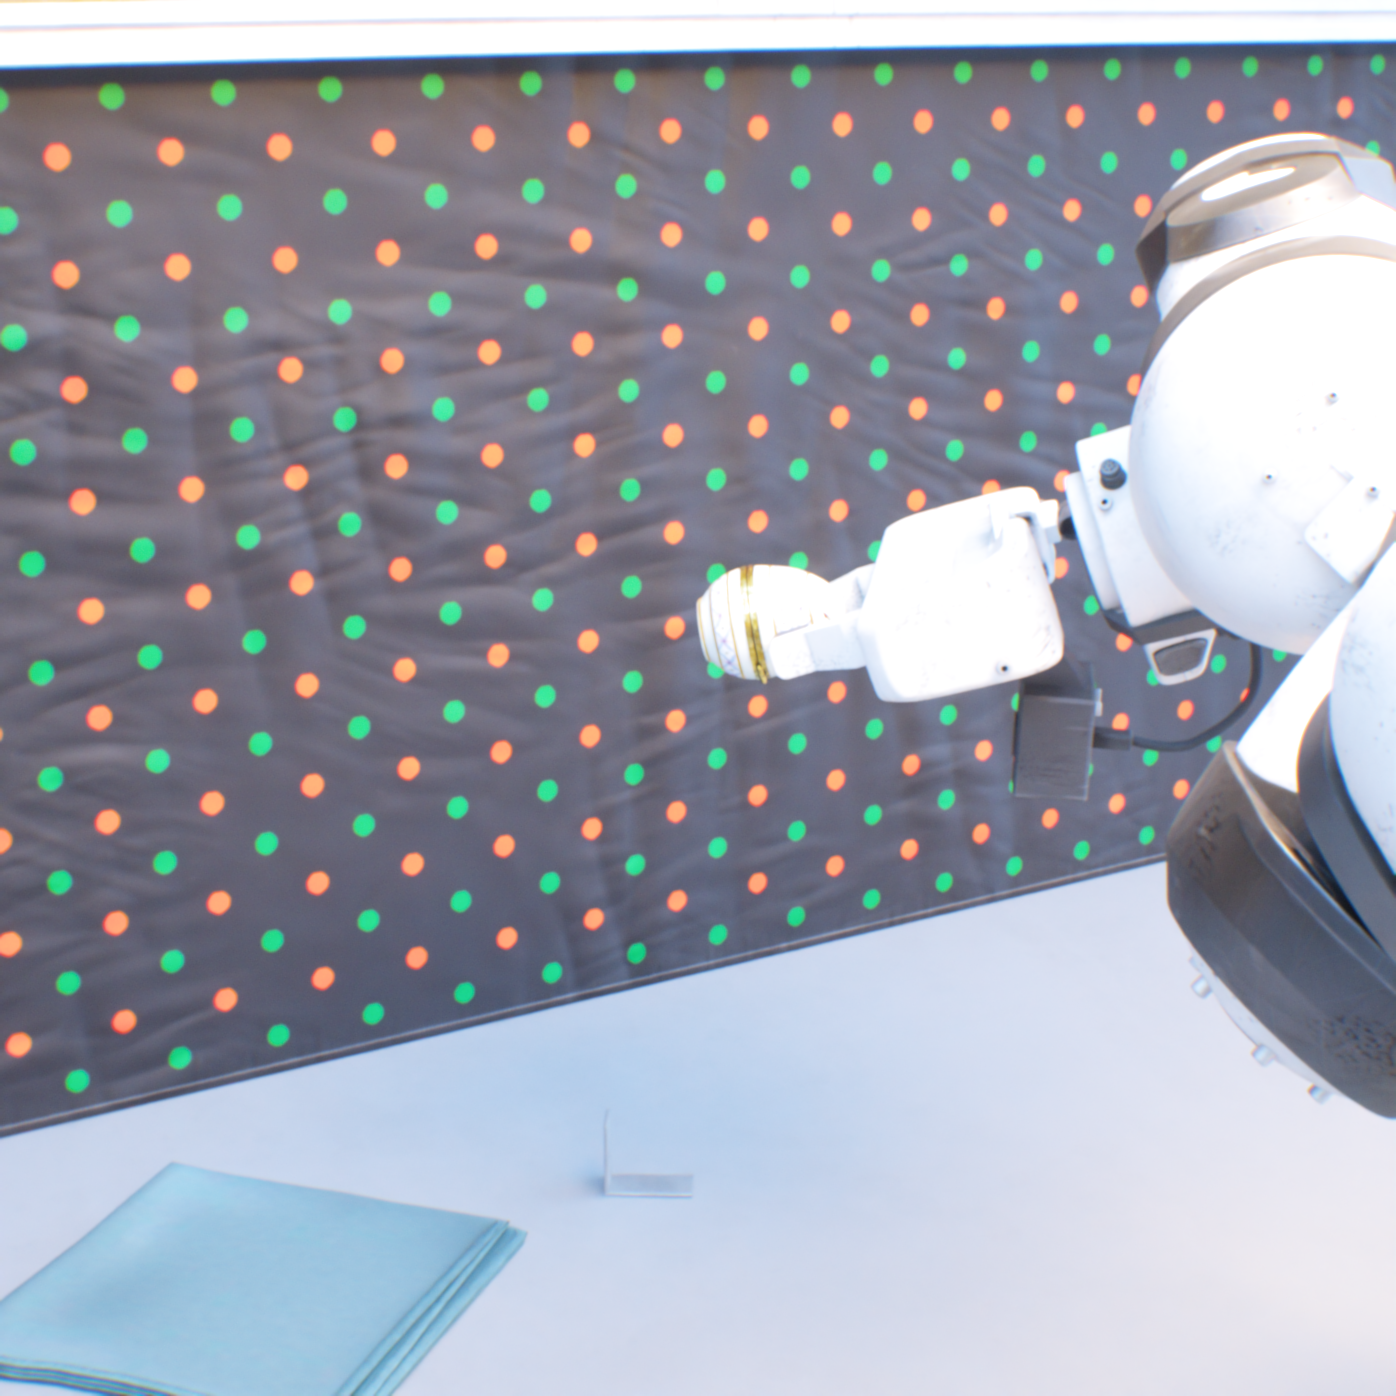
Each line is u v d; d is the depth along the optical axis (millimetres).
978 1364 1076
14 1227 1201
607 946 1471
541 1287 1144
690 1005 1464
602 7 1286
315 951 1368
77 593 1245
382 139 1271
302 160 1251
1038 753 1023
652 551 1419
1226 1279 1145
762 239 1407
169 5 1167
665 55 1345
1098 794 1651
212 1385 1048
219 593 1286
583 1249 1178
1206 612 630
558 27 1283
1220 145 1569
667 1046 1407
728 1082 1359
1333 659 531
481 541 1360
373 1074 1372
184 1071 1343
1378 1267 1154
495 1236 1180
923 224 1463
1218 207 734
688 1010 1456
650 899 1479
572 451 1376
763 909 1526
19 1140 1293
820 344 1445
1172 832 558
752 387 1428
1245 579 582
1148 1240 1182
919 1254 1171
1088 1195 1228
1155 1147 1278
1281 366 569
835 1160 1267
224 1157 1274
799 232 1419
